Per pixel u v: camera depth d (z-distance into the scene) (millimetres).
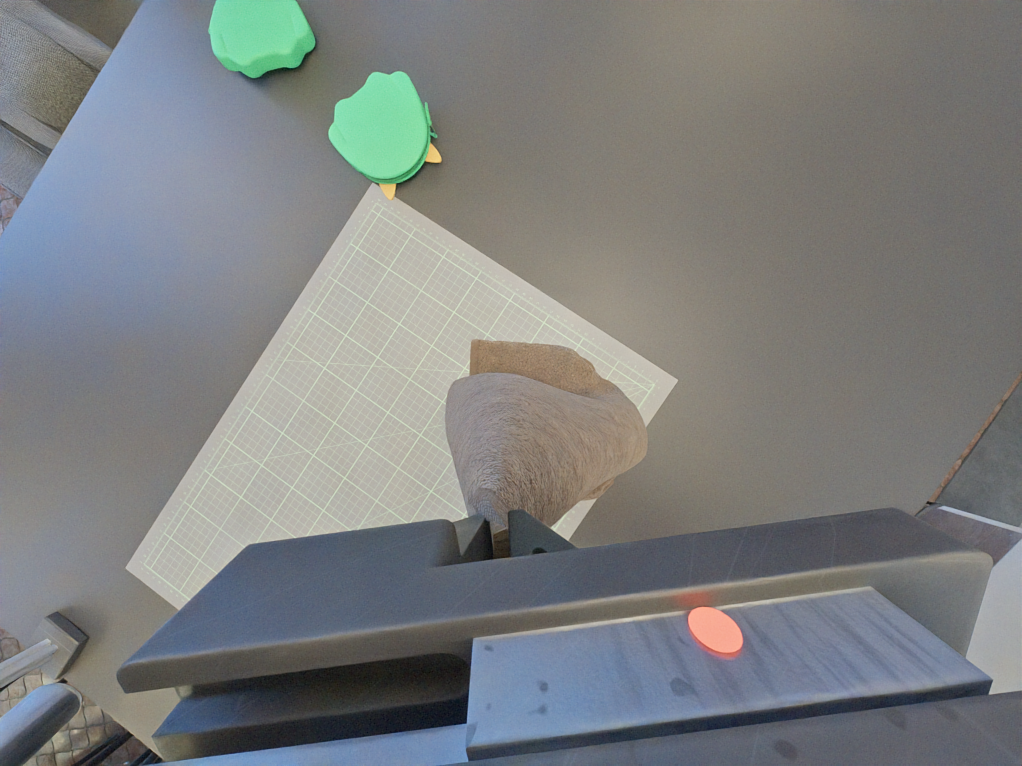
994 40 356
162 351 417
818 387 364
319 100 407
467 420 176
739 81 373
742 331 370
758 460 368
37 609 426
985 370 353
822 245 365
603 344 378
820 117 367
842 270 364
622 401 317
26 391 430
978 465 1065
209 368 413
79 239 427
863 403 361
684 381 374
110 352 422
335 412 398
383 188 394
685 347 374
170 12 421
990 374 353
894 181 361
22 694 1290
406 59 400
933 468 356
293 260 407
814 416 364
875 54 364
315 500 399
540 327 383
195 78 418
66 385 426
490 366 379
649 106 380
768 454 367
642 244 379
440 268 391
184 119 419
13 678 379
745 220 371
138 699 415
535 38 389
